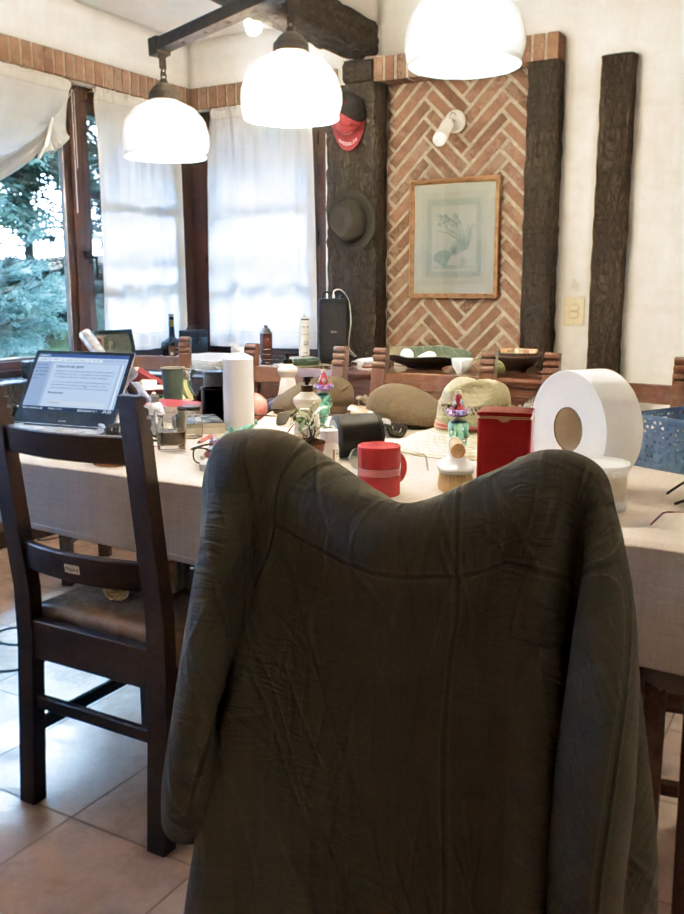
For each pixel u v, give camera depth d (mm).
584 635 904
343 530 1024
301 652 1130
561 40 3786
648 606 1349
